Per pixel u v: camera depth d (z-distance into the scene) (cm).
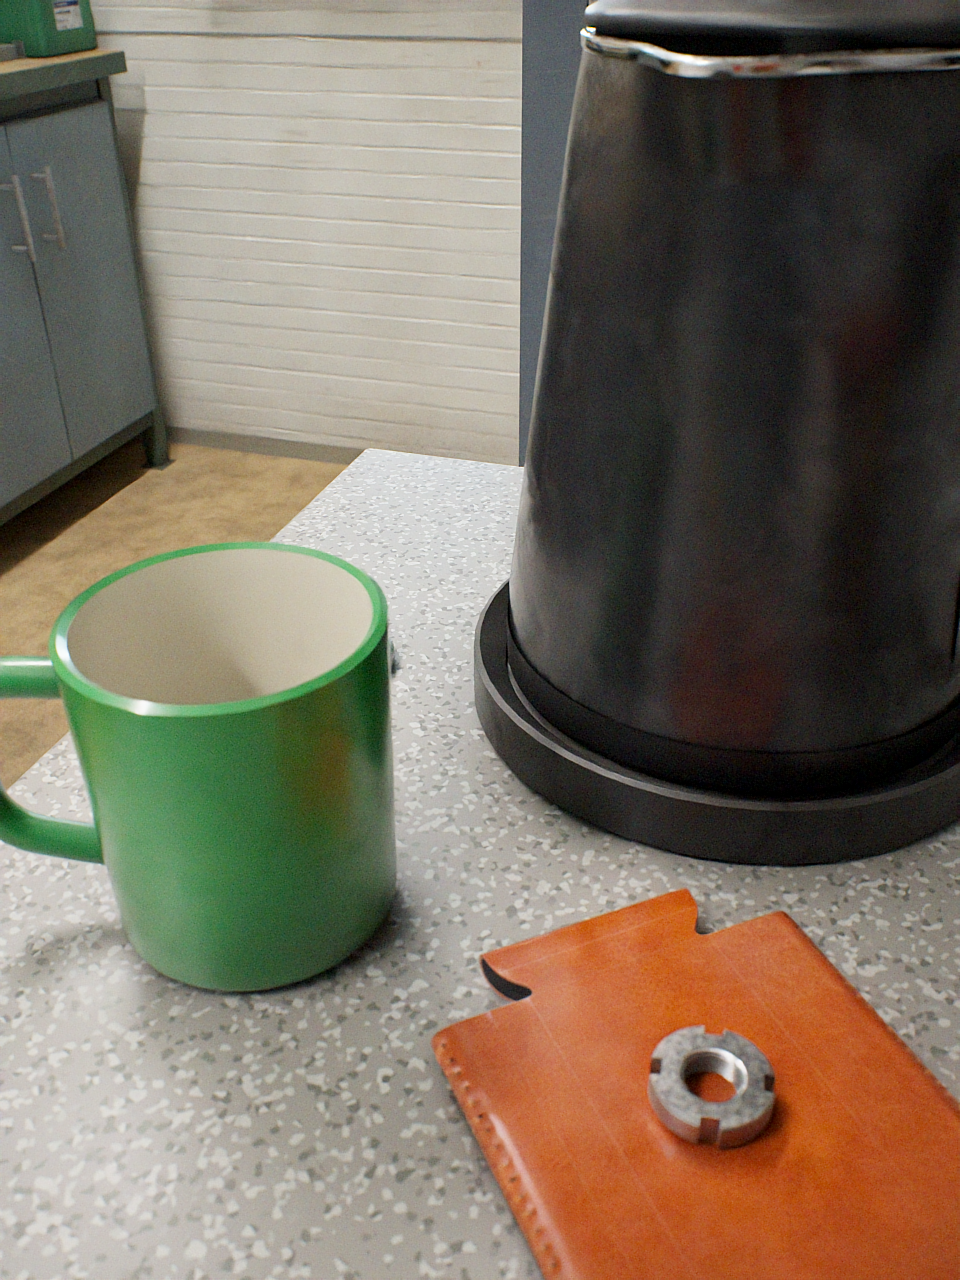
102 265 247.9
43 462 240.0
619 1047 28.3
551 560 35.6
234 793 27.0
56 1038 29.7
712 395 29.8
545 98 63.5
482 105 232.5
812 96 26.2
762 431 29.9
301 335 271.0
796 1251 23.9
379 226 251.9
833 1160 25.7
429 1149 26.9
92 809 29.5
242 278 268.5
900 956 31.7
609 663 34.6
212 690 34.3
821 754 33.9
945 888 33.8
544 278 68.4
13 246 221.4
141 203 267.3
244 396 284.3
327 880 29.5
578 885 34.1
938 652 33.8
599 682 35.2
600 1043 28.4
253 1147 27.0
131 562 243.5
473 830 36.2
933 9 26.6
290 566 32.4
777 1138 26.1
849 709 33.3
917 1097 27.0
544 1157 25.8
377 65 235.2
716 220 28.0
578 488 33.7
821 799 35.0
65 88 231.6
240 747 26.3
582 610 34.8
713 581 31.9
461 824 36.5
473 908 33.4
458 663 44.2
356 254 256.7
